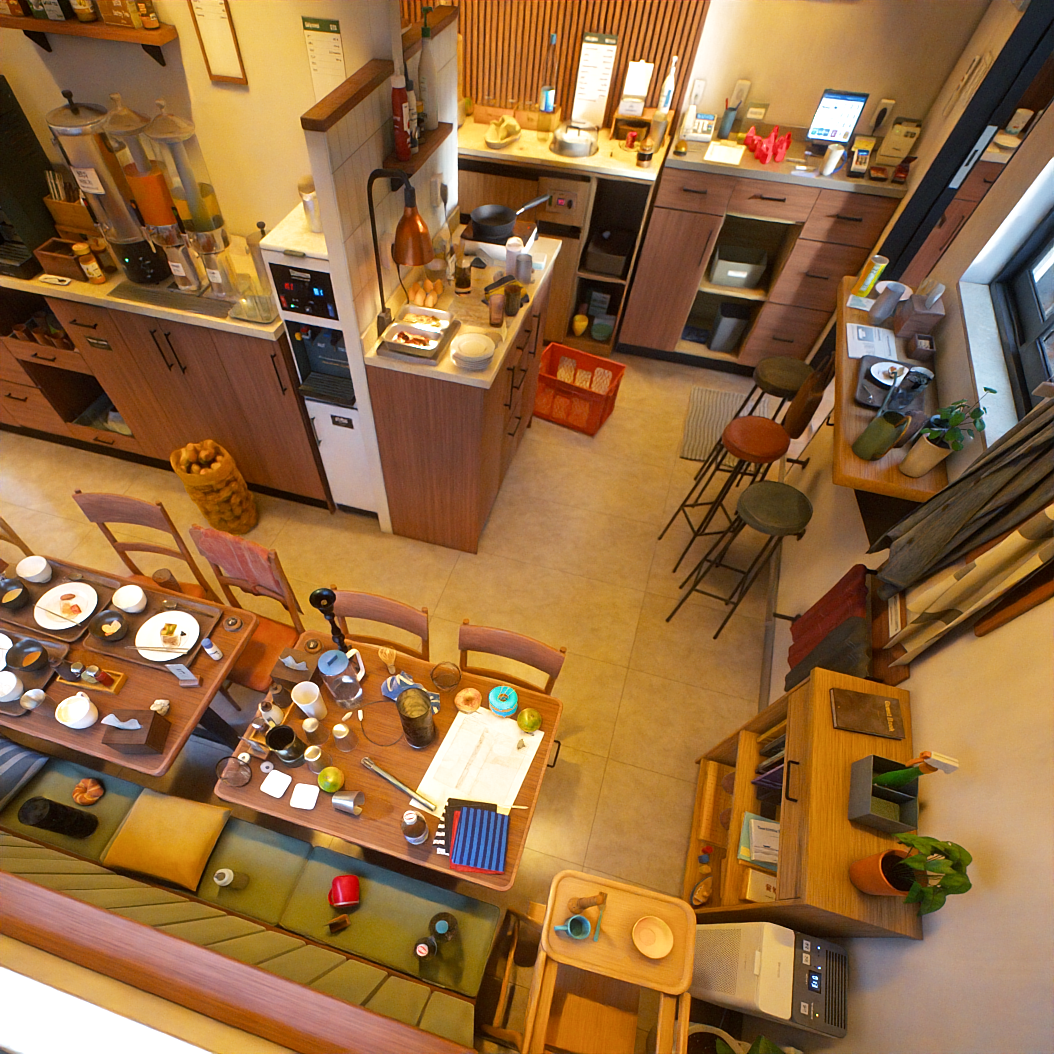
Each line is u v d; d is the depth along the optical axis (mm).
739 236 2989
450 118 1948
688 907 1163
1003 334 1581
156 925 1083
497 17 2573
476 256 2167
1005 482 1124
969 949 997
